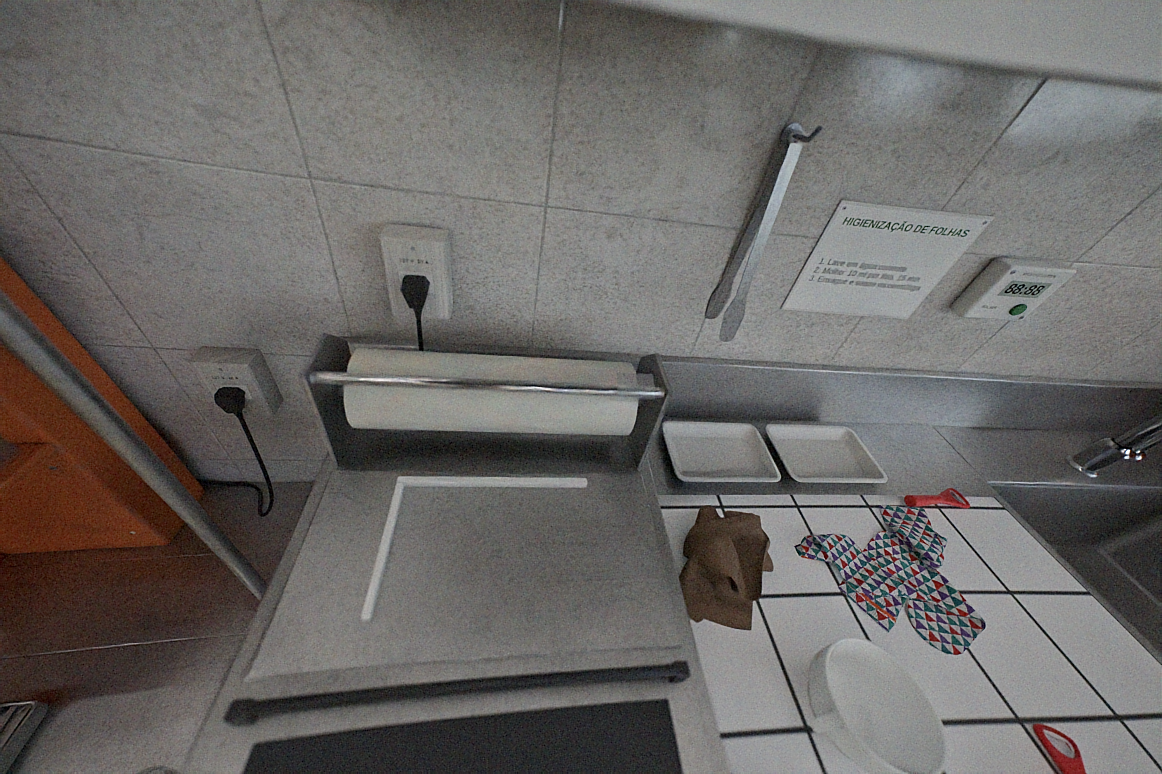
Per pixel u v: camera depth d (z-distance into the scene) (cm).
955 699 57.4
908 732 50.0
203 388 74.7
